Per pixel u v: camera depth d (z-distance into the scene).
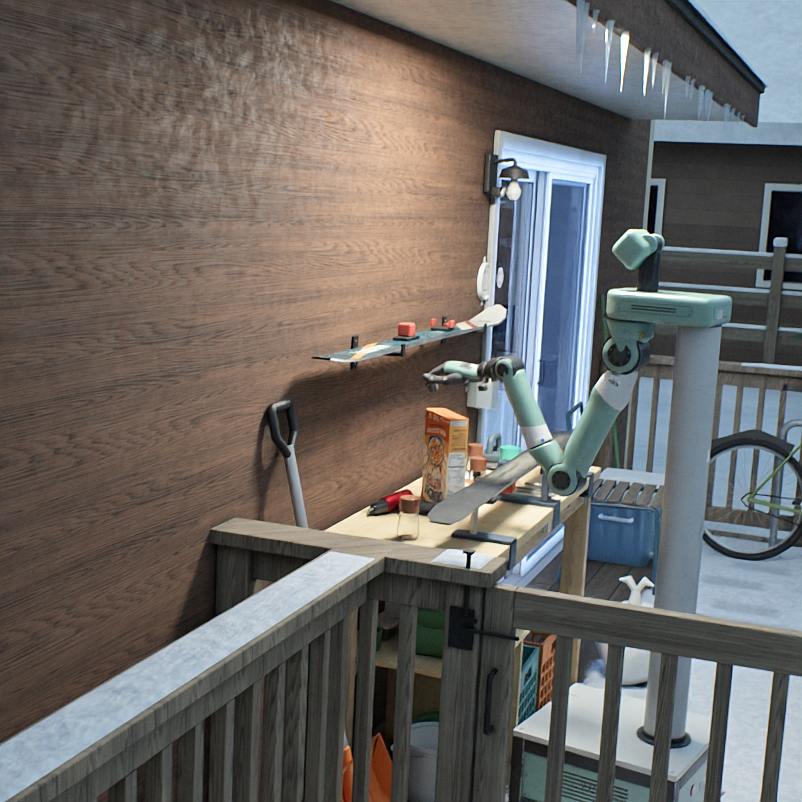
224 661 2.264
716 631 2.737
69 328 2.506
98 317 2.595
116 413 2.694
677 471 3.527
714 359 3.476
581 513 4.786
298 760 2.750
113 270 2.628
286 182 3.334
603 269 7.198
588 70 4.932
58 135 2.410
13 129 2.286
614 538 6.573
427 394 4.568
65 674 2.617
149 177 2.719
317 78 3.444
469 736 2.983
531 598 2.880
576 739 3.655
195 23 2.829
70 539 2.584
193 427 3.007
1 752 1.843
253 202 3.173
